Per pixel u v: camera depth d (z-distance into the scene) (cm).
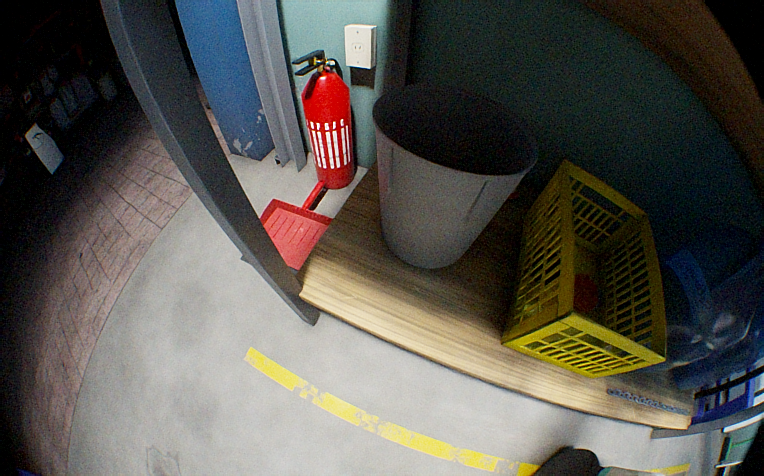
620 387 35.5
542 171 57.3
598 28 21.1
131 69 7.7
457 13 34.5
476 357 41.2
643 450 36.4
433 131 43.6
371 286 47.4
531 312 44.5
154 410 45.9
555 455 43.7
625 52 21.0
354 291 46.8
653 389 33.3
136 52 6.7
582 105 37.3
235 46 51.7
